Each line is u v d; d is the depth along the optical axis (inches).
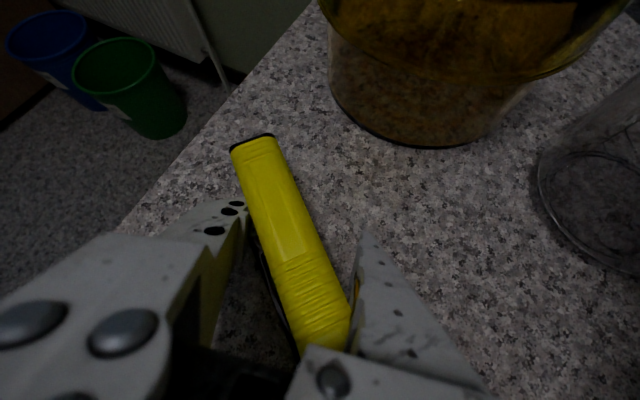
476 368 3.71
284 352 3.76
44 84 49.05
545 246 4.41
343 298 3.04
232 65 48.21
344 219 4.56
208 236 2.72
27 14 43.49
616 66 6.09
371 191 4.77
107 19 45.66
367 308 2.21
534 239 4.45
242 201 3.90
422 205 4.67
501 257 4.33
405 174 4.92
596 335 3.89
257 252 3.56
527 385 3.64
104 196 42.69
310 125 5.34
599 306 4.05
